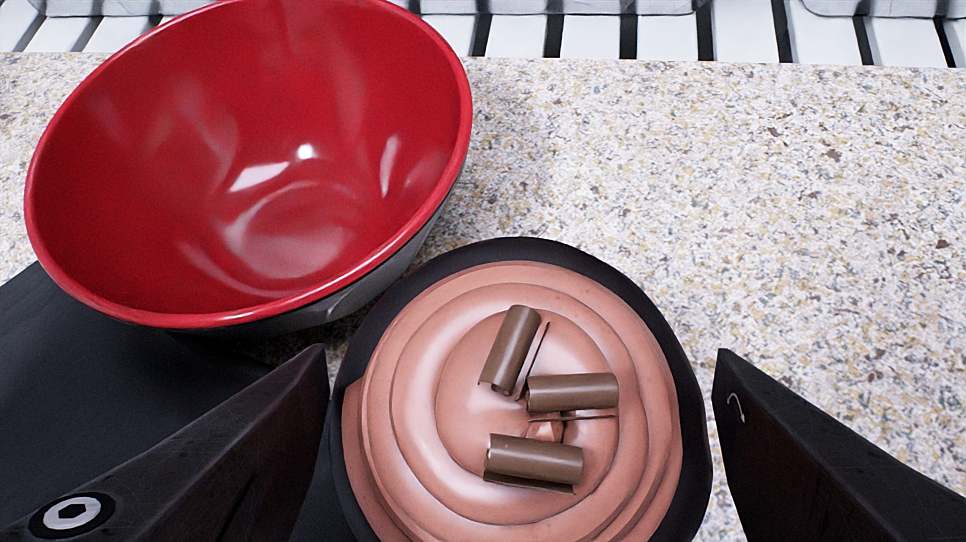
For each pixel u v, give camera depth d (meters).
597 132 0.274
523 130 0.278
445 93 0.223
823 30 0.455
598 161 0.266
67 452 0.217
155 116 0.246
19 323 0.245
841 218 0.243
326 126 0.262
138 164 0.241
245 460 0.096
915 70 0.277
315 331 0.238
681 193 0.255
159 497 0.082
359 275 0.179
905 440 0.200
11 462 0.217
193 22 0.244
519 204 0.259
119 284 0.206
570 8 0.474
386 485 0.110
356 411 0.125
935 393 0.207
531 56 0.466
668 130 0.272
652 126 0.273
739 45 0.454
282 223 0.253
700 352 0.221
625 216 0.252
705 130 0.270
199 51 0.248
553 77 0.293
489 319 0.109
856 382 0.211
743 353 0.219
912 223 0.239
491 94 0.291
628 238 0.246
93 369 0.232
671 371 0.127
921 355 0.213
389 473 0.109
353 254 0.242
